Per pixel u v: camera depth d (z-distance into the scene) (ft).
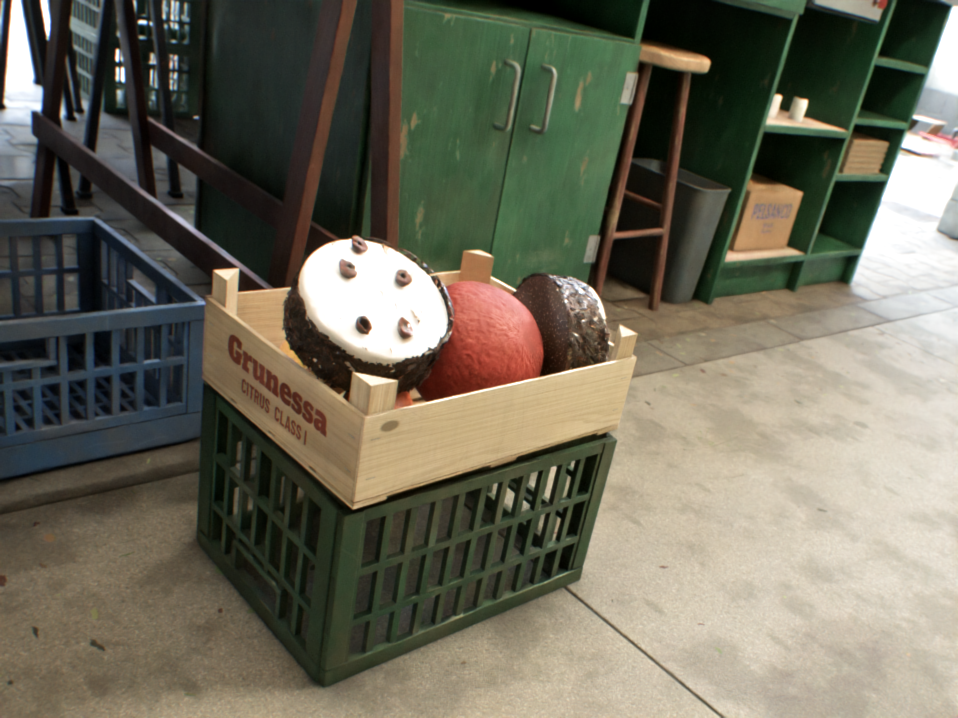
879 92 9.377
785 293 9.142
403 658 3.465
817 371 7.305
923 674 4.086
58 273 4.756
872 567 4.809
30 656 3.089
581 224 6.479
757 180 8.853
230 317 3.212
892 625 4.374
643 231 7.242
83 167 5.581
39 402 3.804
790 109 8.300
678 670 3.748
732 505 5.069
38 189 6.215
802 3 7.054
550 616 3.875
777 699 3.724
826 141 8.688
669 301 7.991
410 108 5.076
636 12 6.051
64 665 3.087
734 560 4.576
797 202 8.826
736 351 7.303
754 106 7.544
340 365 2.878
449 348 3.238
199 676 3.172
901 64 8.614
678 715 3.517
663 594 4.191
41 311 4.783
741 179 7.752
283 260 4.247
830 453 5.967
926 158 23.077
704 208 7.603
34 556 3.516
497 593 3.749
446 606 3.785
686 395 6.295
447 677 3.427
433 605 3.773
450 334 3.039
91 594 3.405
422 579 3.363
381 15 4.047
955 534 5.344
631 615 4.002
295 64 5.327
